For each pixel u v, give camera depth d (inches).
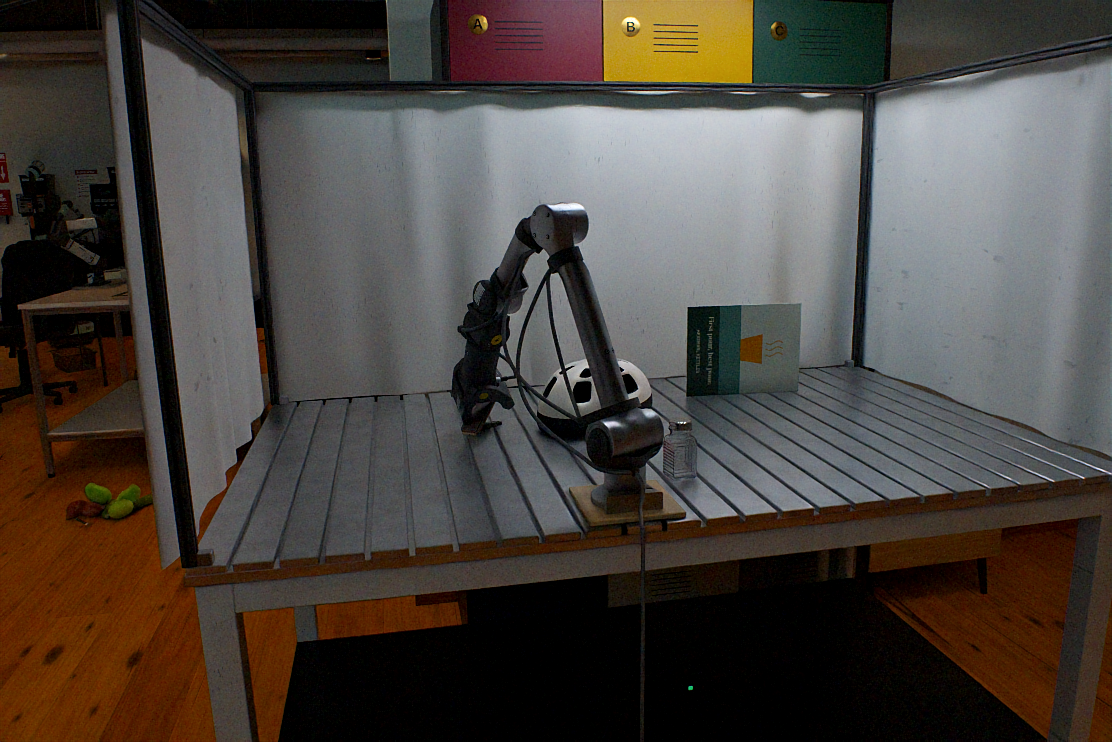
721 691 66.69
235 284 67.55
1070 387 60.51
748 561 95.97
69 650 96.96
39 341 211.47
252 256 160.96
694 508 50.85
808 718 67.59
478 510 50.90
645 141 80.84
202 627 44.66
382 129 75.83
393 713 69.53
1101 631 57.40
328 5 335.80
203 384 52.66
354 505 52.07
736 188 83.56
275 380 77.13
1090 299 58.39
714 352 77.03
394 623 102.93
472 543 46.28
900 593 107.41
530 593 91.42
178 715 84.52
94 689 89.05
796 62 85.05
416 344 80.31
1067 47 57.58
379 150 76.14
